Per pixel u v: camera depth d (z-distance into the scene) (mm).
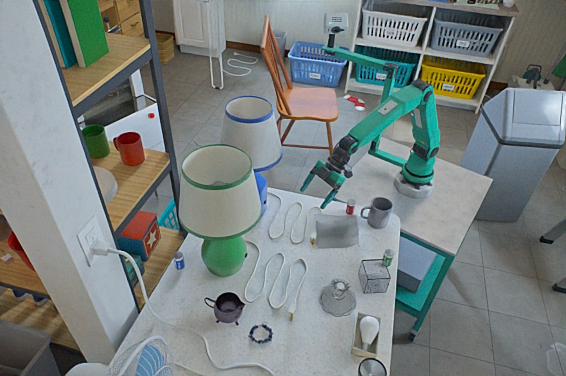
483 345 2054
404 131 3490
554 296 2295
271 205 1654
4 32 664
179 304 1298
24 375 1497
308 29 4250
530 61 3903
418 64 3631
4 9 659
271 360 1177
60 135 829
